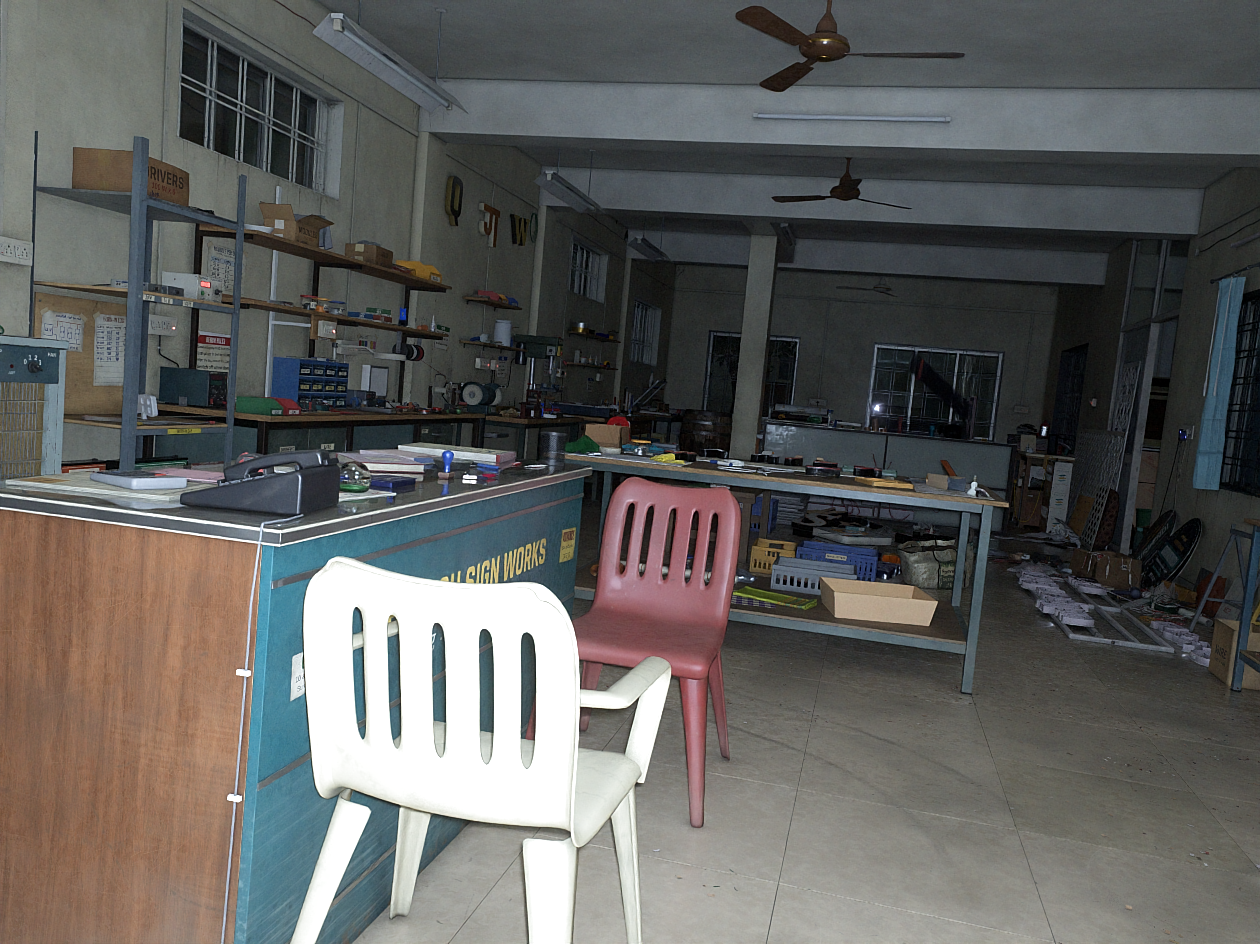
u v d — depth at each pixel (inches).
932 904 92.14
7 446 135.11
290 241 194.40
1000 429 569.67
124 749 64.55
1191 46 201.49
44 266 156.66
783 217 344.99
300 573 64.35
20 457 130.80
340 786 64.08
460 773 59.85
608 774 70.38
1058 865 102.93
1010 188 326.82
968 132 236.70
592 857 94.78
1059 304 550.69
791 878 94.37
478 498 90.32
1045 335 561.34
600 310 458.05
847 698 153.67
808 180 341.58
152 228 174.83
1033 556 331.90
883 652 184.87
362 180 244.31
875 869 97.88
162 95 177.14
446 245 293.49
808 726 138.67
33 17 146.91
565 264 401.91
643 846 97.98
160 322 179.95
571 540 123.54
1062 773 129.98
